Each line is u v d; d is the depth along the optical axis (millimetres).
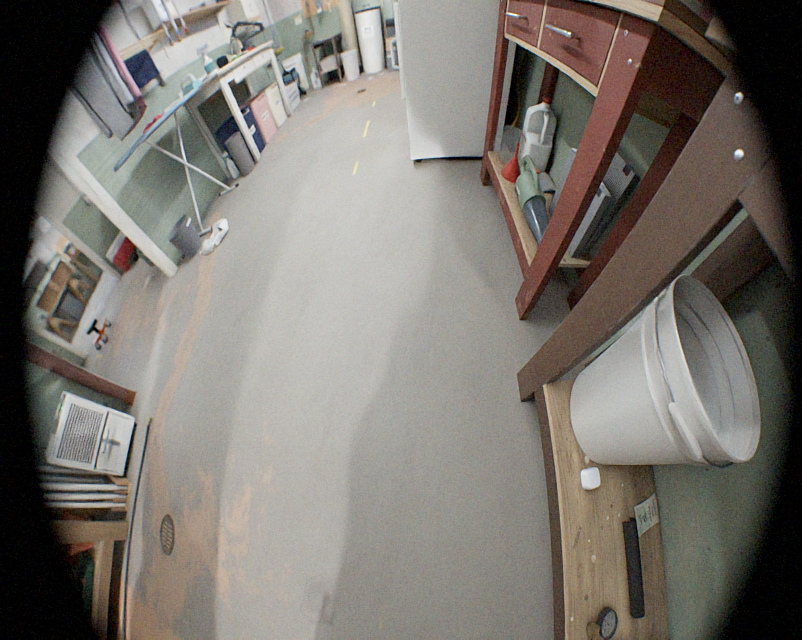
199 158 1489
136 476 677
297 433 759
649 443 252
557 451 478
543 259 623
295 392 825
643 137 370
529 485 616
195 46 1090
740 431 135
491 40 765
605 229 611
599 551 357
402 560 573
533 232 734
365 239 1114
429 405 762
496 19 685
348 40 2447
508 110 1274
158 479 679
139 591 427
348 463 707
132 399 877
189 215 1472
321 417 778
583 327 382
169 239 1191
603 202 504
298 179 1509
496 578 518
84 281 1976
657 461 251
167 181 1173
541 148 832
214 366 917
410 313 913
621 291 270
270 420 786
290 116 2407
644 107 256
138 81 644
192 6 892
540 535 547
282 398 819
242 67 1380
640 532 338
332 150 1630
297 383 840
